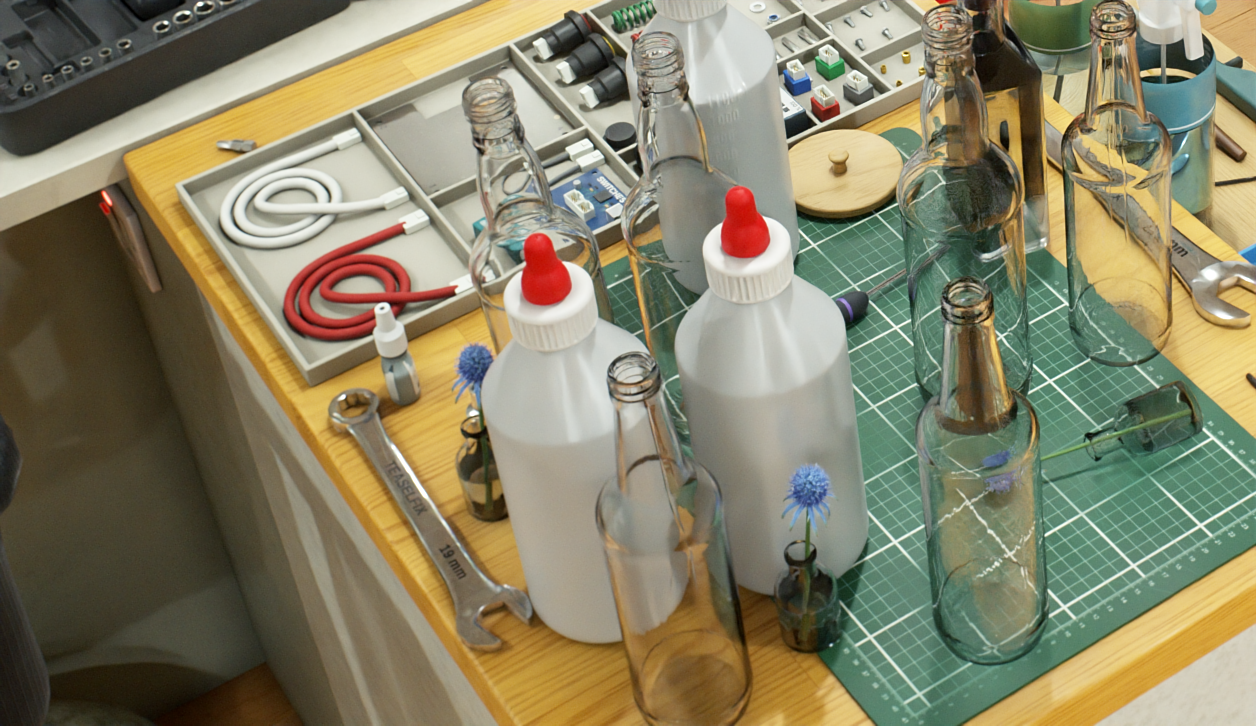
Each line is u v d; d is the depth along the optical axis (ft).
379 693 6.482
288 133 6.029
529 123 5.990
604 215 5.723
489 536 5.005
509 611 4.847
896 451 5.124
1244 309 5.412
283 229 5.708
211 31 6.139
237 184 5.840
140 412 7.695
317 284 5.592
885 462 5.101
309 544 6.462
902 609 4.804
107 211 6.829
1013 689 4.646
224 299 5.585
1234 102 6.620
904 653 4.722
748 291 4.429
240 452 6.876
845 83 6.005
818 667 4.715
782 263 4.436
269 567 7.368
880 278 5.528
